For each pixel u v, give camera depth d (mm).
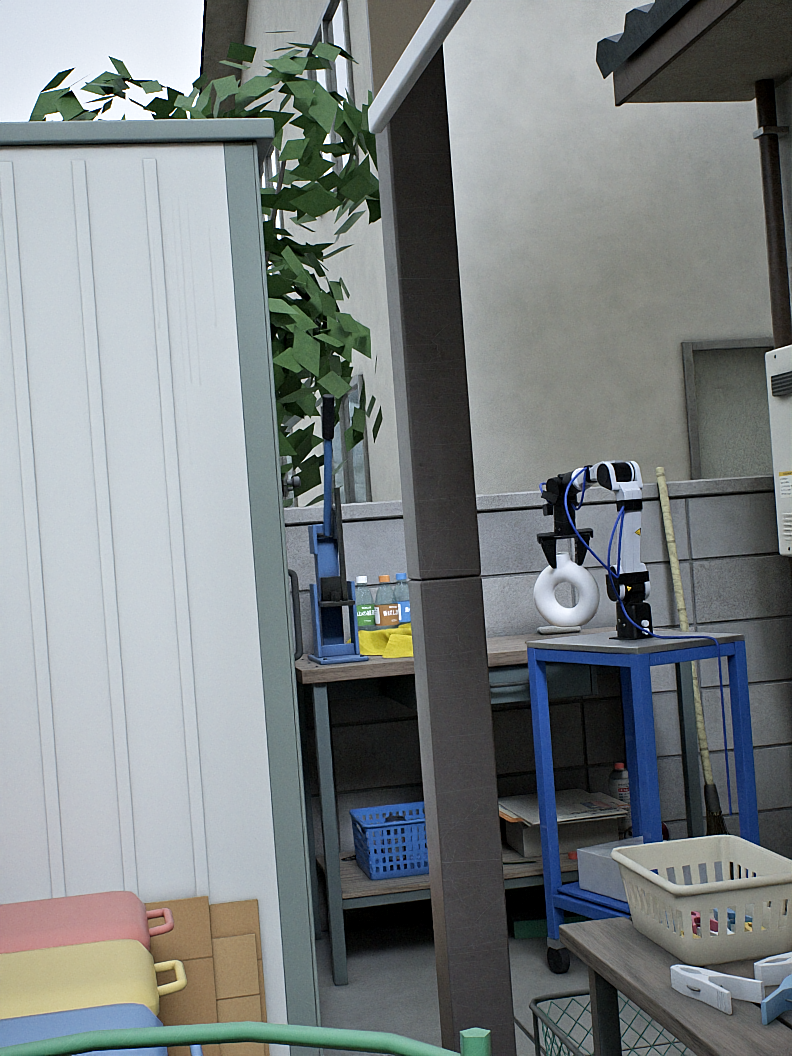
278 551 2745
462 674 1614
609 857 3630
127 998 1990
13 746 2644
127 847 2678
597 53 4699
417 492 1607
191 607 2712
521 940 4102
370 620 4230
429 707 1609
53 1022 1856
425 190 1614
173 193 2718
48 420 2666
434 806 1618
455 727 1611
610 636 3762
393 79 1366
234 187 2740
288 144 5958
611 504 4539
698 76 4494
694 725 4020
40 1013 1962
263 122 2738
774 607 4642
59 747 2660
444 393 1615
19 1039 1800
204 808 2710
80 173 2681
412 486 1612
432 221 1615
